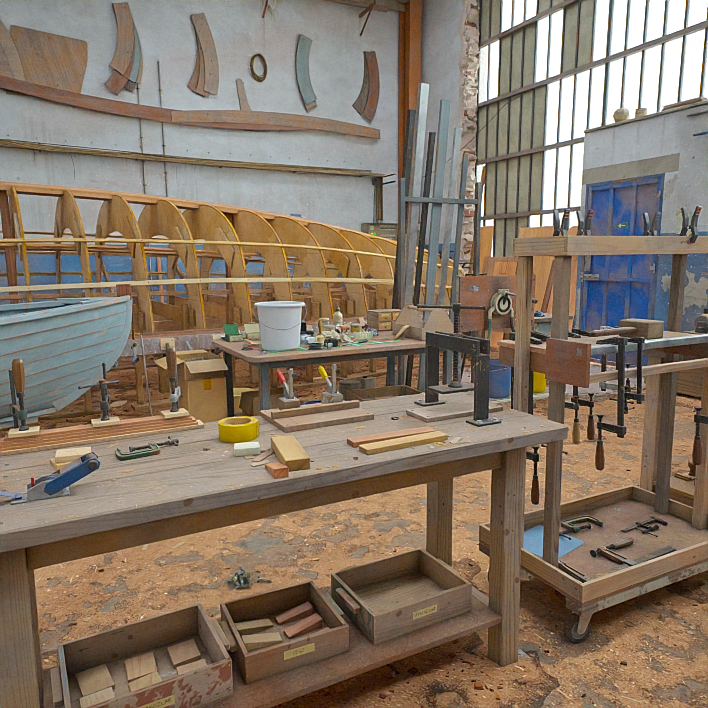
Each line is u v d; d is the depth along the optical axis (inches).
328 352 140.33
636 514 104.90
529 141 328.40
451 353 160.00
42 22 299.61
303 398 223.04
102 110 313.01
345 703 70.15
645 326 91.25
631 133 260.14
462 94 355.44
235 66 344.13
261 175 359.26
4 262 305.40
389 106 391.87
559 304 78.25
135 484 54.13
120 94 319.21
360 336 158.18
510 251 347.88
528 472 145.51
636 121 257.67
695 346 96.22
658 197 250.49
